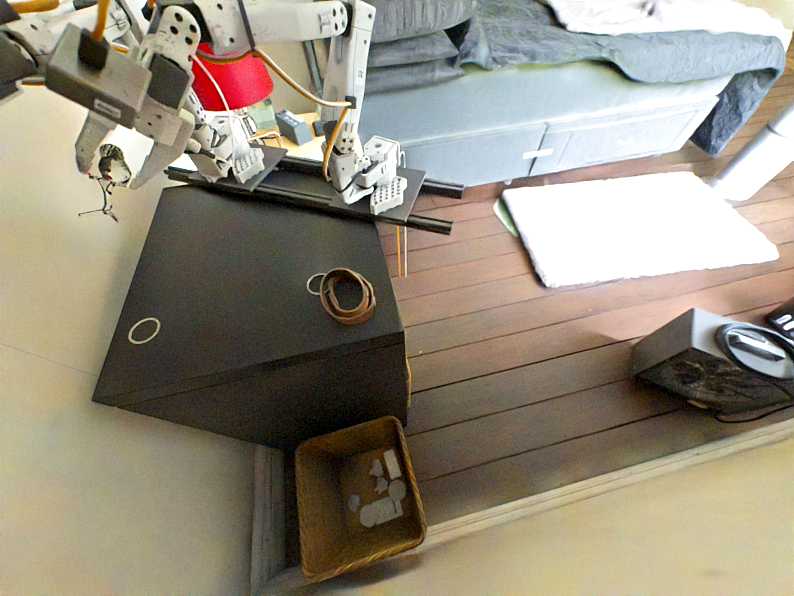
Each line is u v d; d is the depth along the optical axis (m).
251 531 0.743
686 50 1.254
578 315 1.258
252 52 0.257
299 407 0.554
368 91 1.085
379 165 0.445
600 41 1.237
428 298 1.326
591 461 0.961
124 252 0.529
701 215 1.504
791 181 1.703
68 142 0.464
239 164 0.526
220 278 0.441
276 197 0.528
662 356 0.969
